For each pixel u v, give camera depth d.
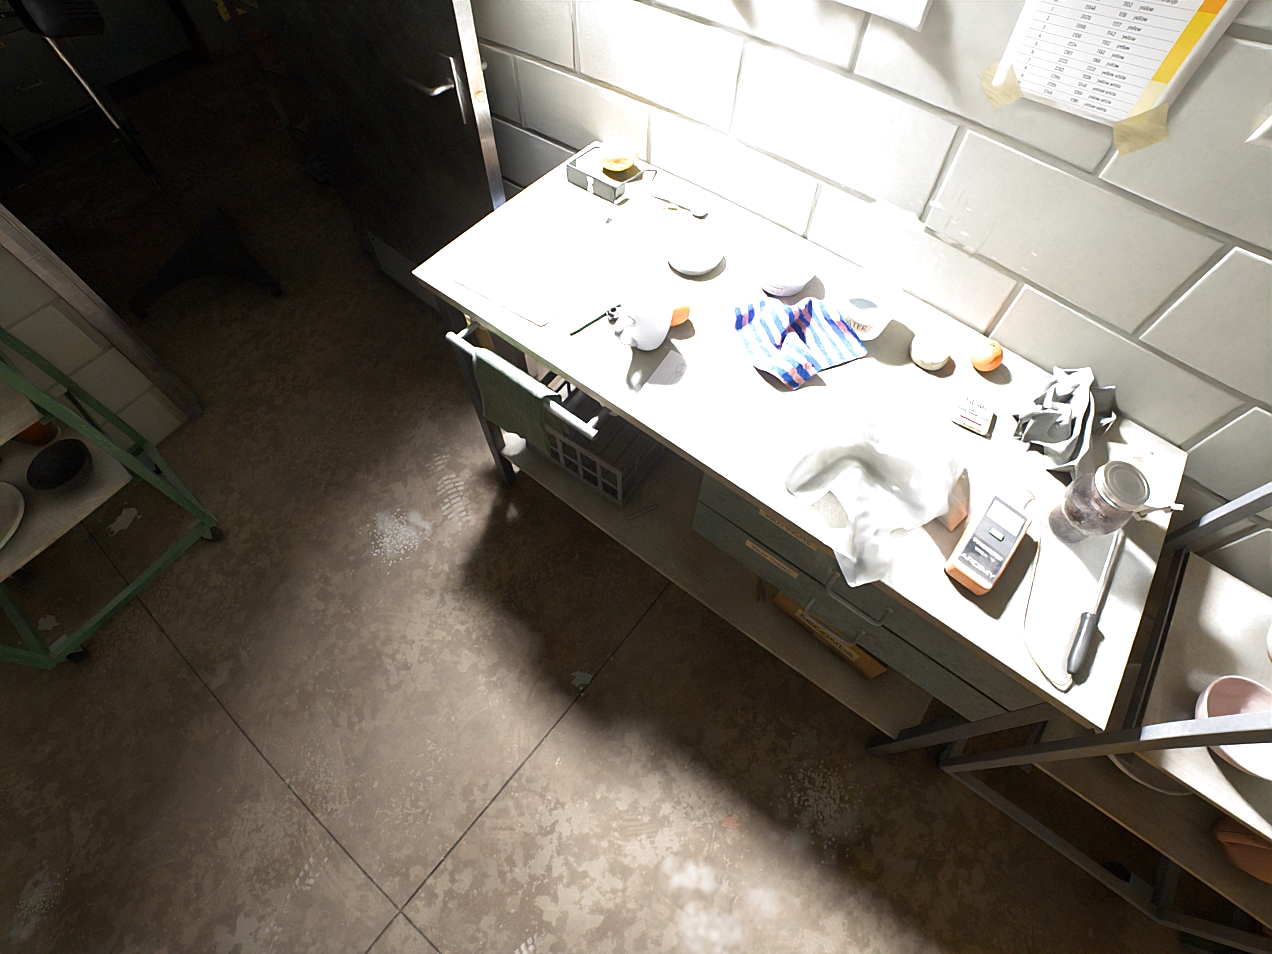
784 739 1.525
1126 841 1.384
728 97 1.084
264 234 2.485
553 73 1.303
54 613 1.642
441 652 1.627
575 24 1.169
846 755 1.503
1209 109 0.664
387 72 1.348
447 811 1.426
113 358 1.674
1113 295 0.882
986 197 0.912
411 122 1.435
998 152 0.852
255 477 1.887
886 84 0.887
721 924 1.310
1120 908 1.315
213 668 1.580
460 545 1.785
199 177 2.709
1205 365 0.857
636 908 1.326
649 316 0.955
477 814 1.425
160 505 1.829
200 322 2.228
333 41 1.405
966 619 0.820
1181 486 1.018
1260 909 0.977
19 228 1.340
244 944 1.265
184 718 1.510
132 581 1.699
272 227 2.507
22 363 1.486
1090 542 0.879
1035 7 0.700
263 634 1.634
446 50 1.156
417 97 1.341
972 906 1.320
